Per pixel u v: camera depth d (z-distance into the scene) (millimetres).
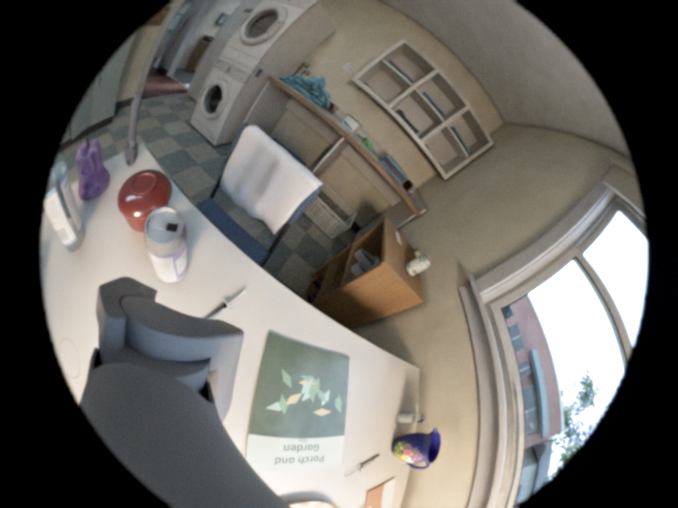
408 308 864
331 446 206
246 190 535
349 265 993
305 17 444
